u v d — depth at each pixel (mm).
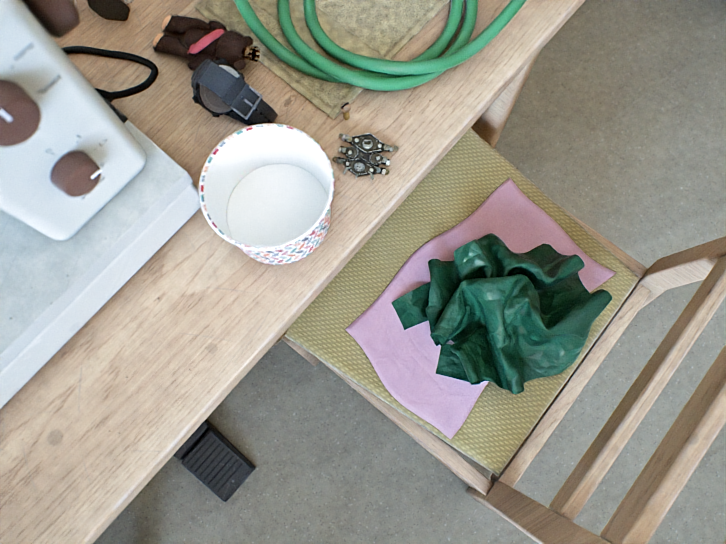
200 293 548
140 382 528
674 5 1488
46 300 472
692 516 1178
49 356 521
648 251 1323
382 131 587
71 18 364
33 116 340
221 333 538
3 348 462
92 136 417
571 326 742
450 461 808
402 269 848
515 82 815
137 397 524
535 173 1377
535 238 856
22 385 517
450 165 890
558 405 824
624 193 1360
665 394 1241
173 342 536
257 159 555
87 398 525
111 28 625
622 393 1243
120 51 618
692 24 1473
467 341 779
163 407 521
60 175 403
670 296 1295
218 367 530
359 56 581
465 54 582
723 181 1362
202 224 566
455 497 1197
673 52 1453
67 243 484
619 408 636
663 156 1382
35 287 475
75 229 472
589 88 1432
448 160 892
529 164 1384
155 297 548
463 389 802
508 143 1399
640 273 871
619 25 1476
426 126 587
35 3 340
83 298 501
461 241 857
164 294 548
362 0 623
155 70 598
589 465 599
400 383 806
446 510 1191
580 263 780
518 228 860
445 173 886
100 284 508
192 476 1219
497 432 788
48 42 341
